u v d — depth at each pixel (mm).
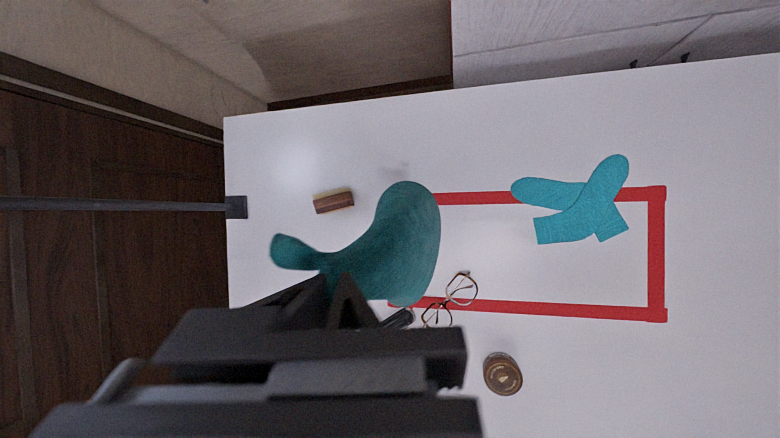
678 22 436
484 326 537
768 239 430
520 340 522
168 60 921
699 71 445
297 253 132
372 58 1046
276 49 965
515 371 497
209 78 1077
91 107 718
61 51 664
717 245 446
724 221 443
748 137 432
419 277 252
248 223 657
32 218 612
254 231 654
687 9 406
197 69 1027
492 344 534
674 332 463
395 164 569
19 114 597
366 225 587
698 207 451
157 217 875
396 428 53
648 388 475
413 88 1306
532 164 508
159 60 892
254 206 652
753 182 433
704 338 454
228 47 942
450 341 67
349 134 590
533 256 512
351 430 54
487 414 540
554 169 500
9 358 572
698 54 532
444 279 552
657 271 467
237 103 1215
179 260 940
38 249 619
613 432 489
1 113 573
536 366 516
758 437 440
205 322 78
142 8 752
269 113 635
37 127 624
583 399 499
